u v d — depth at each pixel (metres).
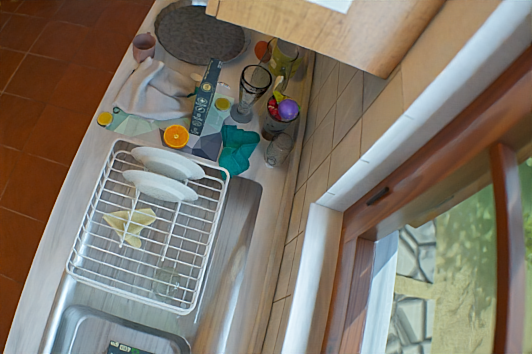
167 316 0.948
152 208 1.048
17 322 0.877
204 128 1.167
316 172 0.920
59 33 2.343
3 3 2.395
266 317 0.928
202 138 1.153
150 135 1.130
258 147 1.172
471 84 0.431
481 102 0.431
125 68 1.209
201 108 1.028
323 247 0.824
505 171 0.358
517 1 0.294
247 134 1.182
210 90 0.990
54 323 0.893
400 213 0.599
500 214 0.348
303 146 1.124
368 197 0.748
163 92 1.184
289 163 1.144
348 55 0.601
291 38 0.606
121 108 1.133
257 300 1.001
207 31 1.321
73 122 2.111
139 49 1.168
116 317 0.955
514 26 0.324
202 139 1.152
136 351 1.031
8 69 2.182
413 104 0.507
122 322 1.028
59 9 2.428
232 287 1.002
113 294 0.947
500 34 0.344
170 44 1.271
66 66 2.248
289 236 0.995
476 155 0.413
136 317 0.935
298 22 0.571
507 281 0.309
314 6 0.533
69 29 2.366
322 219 0.848
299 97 1.266
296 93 1.278
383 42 0.551
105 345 1.054
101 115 1.118
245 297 0.999
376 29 0.533
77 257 0.946
